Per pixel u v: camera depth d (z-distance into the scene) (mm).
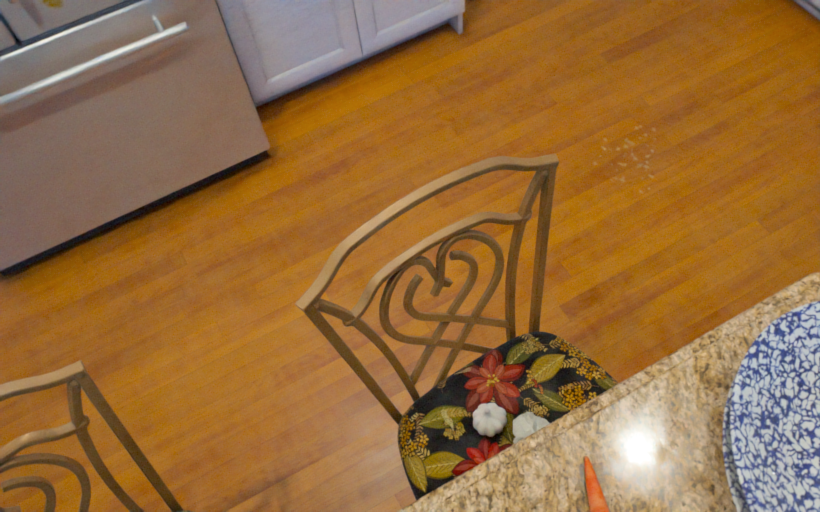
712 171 2179
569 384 1218
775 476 790
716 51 2437
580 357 1251
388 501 1749
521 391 1220
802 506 786
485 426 1160
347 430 1851
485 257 2088
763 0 2546
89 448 1023
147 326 2063
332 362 1955
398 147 2333
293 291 2083
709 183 2157
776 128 2244
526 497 839
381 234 2161
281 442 1849
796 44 2422
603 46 2494
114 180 2054
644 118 2310
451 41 2571
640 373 918
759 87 2337
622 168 2214
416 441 1194
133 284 2142
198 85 1951
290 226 2205
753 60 2401
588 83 2410
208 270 2146
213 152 2157
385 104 2438
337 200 2242
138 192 2131
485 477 856
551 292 2010
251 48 2175
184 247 2197
